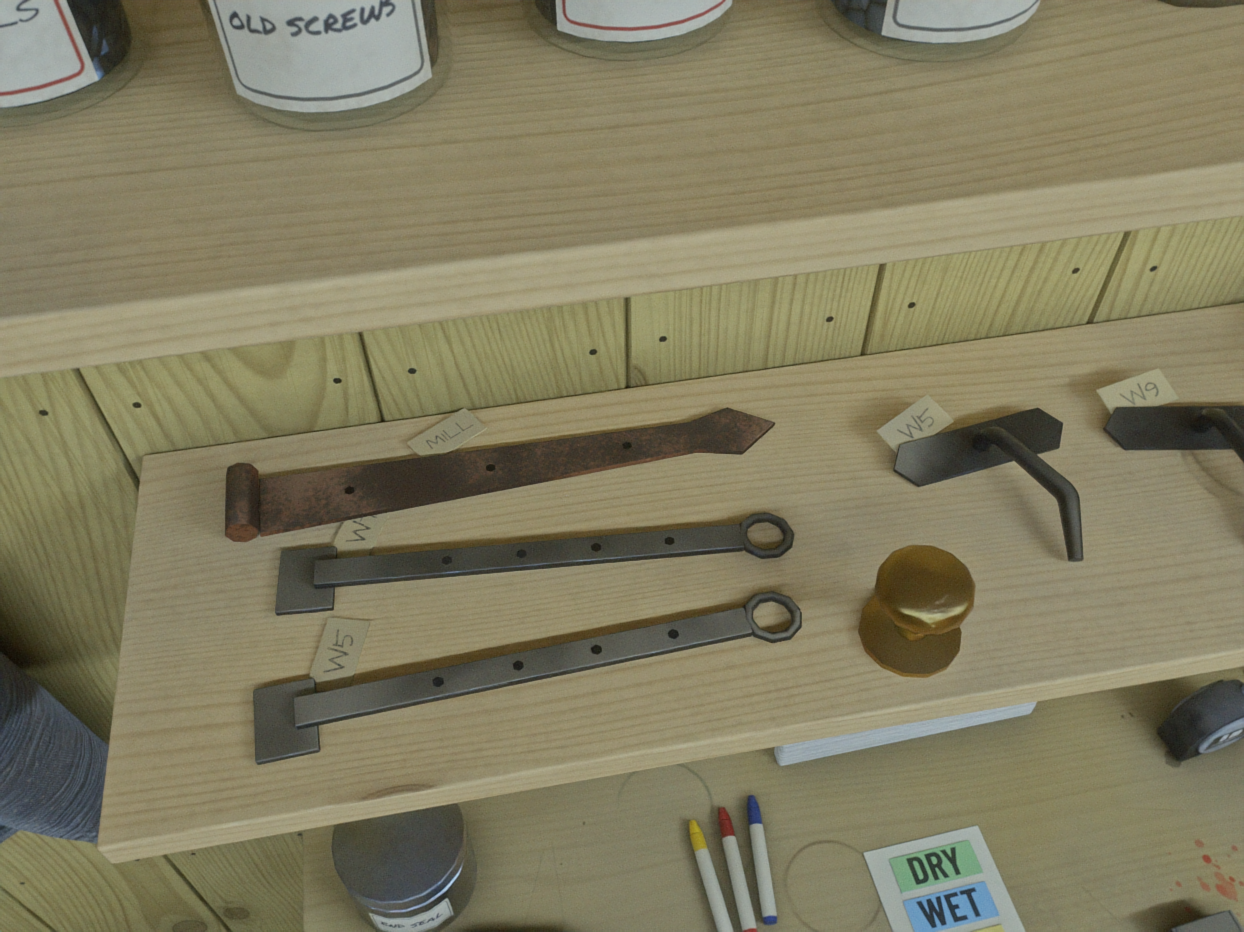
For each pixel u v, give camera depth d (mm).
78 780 806
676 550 609
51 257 300
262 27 308
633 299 642
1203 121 334
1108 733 990
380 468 649
